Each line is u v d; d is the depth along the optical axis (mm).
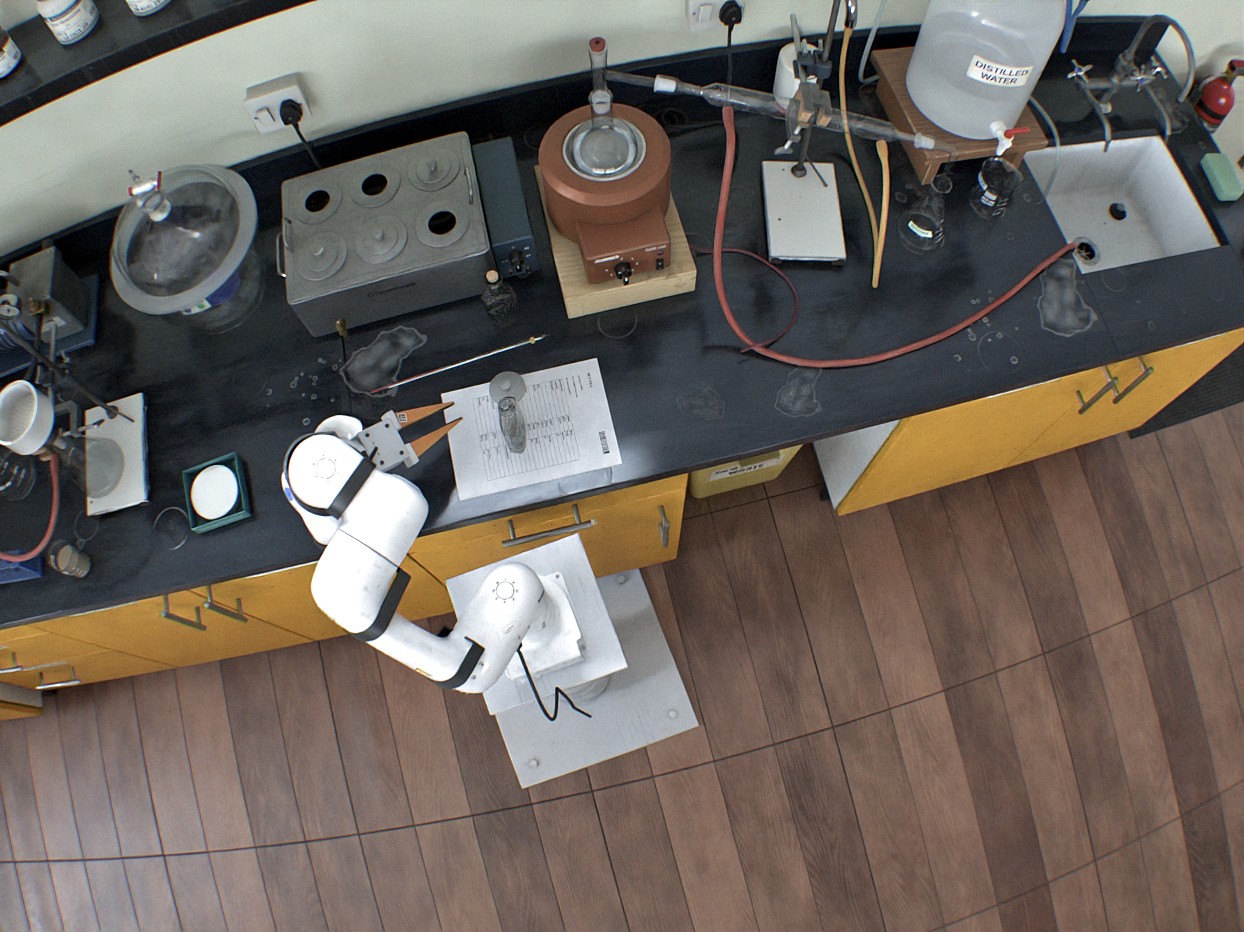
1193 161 1567
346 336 1400
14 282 1290
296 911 1911
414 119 1474
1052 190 1762
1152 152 1664
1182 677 2069
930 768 2027
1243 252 1492
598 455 1363
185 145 1366
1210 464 2275
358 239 1340
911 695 2091
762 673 2121
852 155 1530
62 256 1471
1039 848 1939
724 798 2019
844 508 2073
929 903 1907
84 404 1409
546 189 1324
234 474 1342
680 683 2104
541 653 1229
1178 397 2342
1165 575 2169
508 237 1360
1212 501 2237
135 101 1225
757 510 2259
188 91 1254
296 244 1344
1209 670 2070
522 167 1547
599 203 1275
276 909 1910
